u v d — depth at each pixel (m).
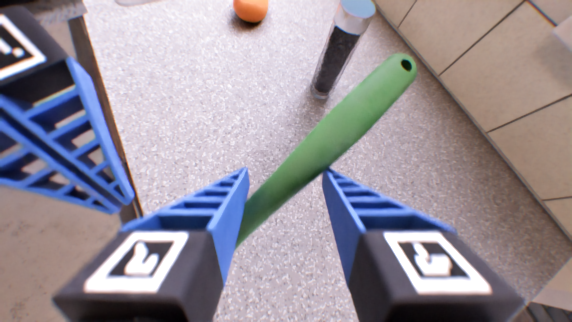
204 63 0.354
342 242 0.085
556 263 0.315
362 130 0.118
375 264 0.054
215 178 0.289
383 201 0.085
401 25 0.439
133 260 0.054
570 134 0.288
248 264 0.258
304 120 0.341
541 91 0.297
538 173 0.336
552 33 0.240
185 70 0.344
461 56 0.369
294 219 0.285
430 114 0.383
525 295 0.292
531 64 0.295
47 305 0.245
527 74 0.302
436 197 0.326
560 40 0.237
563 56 0.266
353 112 0.117
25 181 0.085
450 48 0.377
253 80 0.355
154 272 0.051
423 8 0.389
